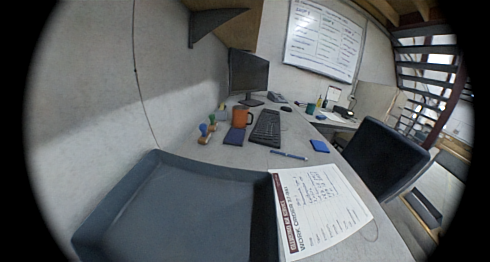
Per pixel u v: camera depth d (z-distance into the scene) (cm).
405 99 43.3
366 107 86.4
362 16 52.2
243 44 68.5
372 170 28.2
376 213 9.9
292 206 16.9
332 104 119.8
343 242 7.9
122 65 10.2
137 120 16.3
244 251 9.2
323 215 13.9
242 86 70.8
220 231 11.8
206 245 9.3
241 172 19.8
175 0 14.9
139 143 17.0
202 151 30.0
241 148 33.8
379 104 67.2
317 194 18.9
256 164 28.0
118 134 11.6
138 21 9.4
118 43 7.8
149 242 6.5
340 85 105.6
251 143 36.9
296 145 37.8
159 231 8.7
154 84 20.1
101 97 7.6
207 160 27.1
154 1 9.9
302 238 10.7
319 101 108.3
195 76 41.0
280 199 18.5
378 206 11.1
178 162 21.0
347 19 60.3
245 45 70.9
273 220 11.7
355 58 82.7
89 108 5.7
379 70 81.8
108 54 6.8
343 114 94.8
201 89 49.5
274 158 30.7
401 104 46.9
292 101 122.7
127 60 10.9
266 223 13.7
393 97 49.0
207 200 16.7
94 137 6.7
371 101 78.4
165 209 12.6
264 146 35.9
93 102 6.3
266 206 16.7
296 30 80.2
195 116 47.1
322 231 11.0
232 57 55.1
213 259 7.5
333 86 107.1
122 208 8.4
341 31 70.4
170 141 29.6
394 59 64.0
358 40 69.9
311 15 68.4
